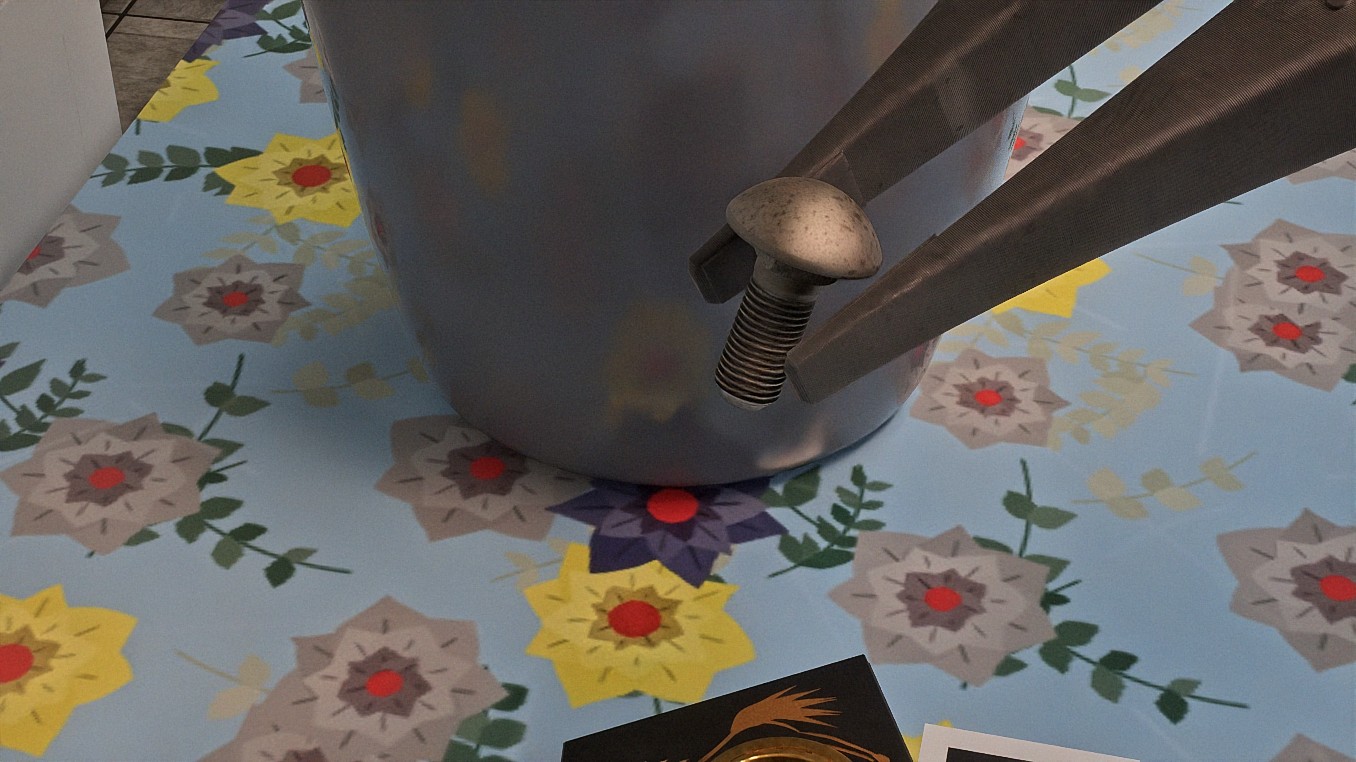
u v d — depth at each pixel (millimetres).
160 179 937
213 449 793
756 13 612
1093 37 447
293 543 753
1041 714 693
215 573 740
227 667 705
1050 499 776
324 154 955
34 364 832
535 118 645
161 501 769
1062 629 723
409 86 664
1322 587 741
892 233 697
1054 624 725
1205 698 699
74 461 786
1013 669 708
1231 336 856
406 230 721
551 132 647
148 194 927
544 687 699
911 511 770
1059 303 872
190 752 675
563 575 741
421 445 796
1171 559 752
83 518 762
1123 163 398
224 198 926
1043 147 967
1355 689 703
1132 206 405
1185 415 815
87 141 1296
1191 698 699
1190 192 407
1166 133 397
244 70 1012
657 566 745
